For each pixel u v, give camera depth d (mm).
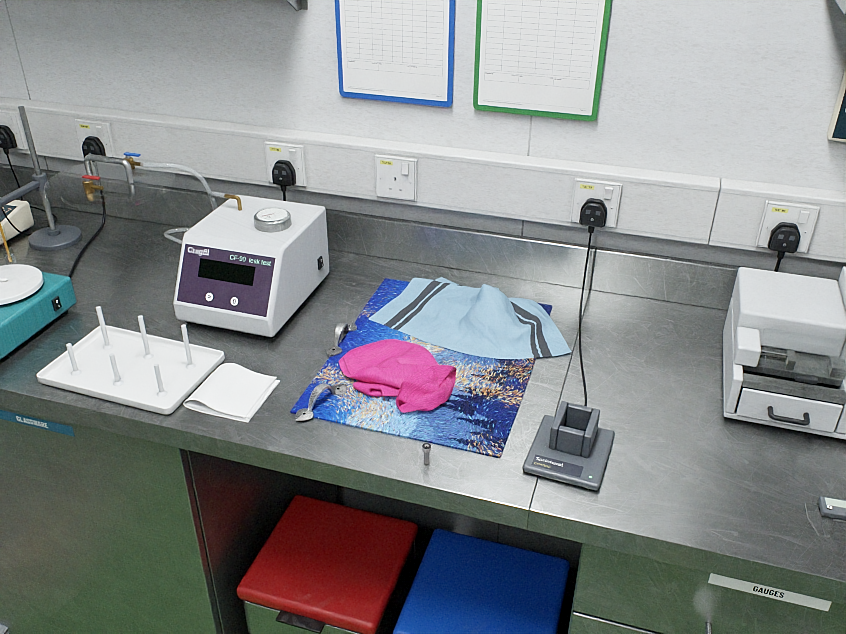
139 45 1662
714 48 1329
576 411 1185
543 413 1259
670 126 1415
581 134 1471
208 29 1595
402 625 1417
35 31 1723
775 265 1483
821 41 1276
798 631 1078
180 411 1261
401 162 1551
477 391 1301
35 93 1807
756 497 1104
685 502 1095
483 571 1520
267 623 1515
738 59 1326
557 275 1599
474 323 1433
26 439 1403
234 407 1258
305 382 1327
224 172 1701
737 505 1090
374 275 1641
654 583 1115
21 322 1389
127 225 1840
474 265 1646
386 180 1581
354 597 1468
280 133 1624
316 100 1601
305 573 1515
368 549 1565
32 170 1888
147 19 1626
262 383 1313
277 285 1397
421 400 1244
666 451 1184
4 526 1573
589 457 1148
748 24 1296
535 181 1496
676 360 1384
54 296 1457
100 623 1650
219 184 1777
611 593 1151
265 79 1612
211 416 1250
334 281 1619
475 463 1160
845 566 1001
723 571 1033
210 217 1499
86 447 1361
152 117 1709
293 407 1265
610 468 1152
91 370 1349
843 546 1029
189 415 1252
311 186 1652
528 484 1124
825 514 1063
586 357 1391
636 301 1555
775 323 1240
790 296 1285
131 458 1338
